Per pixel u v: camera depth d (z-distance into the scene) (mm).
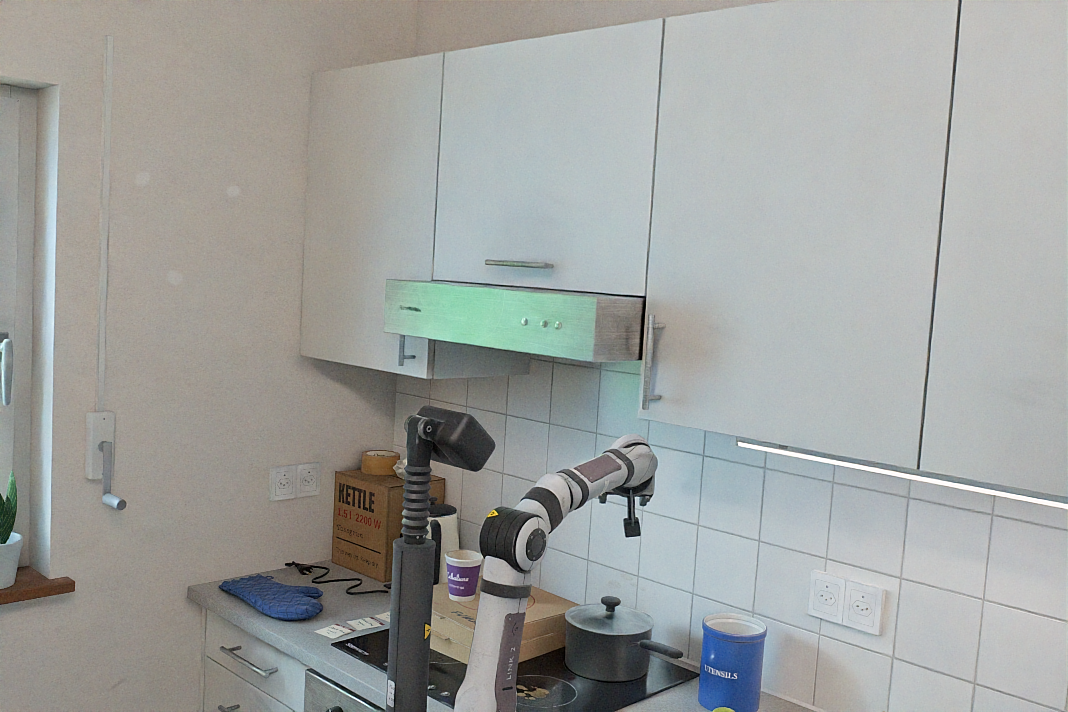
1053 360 1372
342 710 2039
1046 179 1373
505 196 2105
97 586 2335
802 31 1624
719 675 1940
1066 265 1358
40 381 2267
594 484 1360
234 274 2501
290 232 2600
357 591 2536
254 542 2618
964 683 1786
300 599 2369
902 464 1523
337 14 2631
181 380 2431
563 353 1823
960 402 1461
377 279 2412
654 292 1842
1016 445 1408
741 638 1921
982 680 1764
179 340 2417
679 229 1800
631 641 2050
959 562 1789
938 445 1485
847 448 1585
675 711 1947
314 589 2450
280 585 2460
